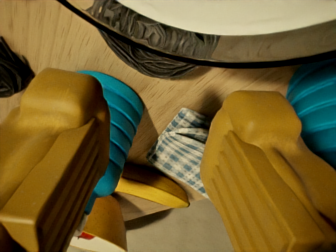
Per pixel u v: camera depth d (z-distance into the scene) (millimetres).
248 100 69
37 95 63
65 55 233
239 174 64
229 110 72
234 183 67
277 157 64
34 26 215
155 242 765
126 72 230
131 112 238
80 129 64
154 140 316
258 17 56
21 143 60
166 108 258
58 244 56
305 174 63
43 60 246
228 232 70
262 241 56
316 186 61
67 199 57
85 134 63
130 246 733
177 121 259
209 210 871
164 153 301
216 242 844
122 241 475
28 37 227
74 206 62
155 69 191
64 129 63
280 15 55
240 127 68
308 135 147
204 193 327
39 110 63
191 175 310
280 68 188
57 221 53
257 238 57
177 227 806
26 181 51
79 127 65
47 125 63
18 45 239
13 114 69
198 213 851
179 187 397
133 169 381
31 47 236
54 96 63
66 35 213
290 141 69
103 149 76
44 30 216
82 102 64
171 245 781
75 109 63
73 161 58
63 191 53
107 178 211
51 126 63
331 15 52
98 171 79
